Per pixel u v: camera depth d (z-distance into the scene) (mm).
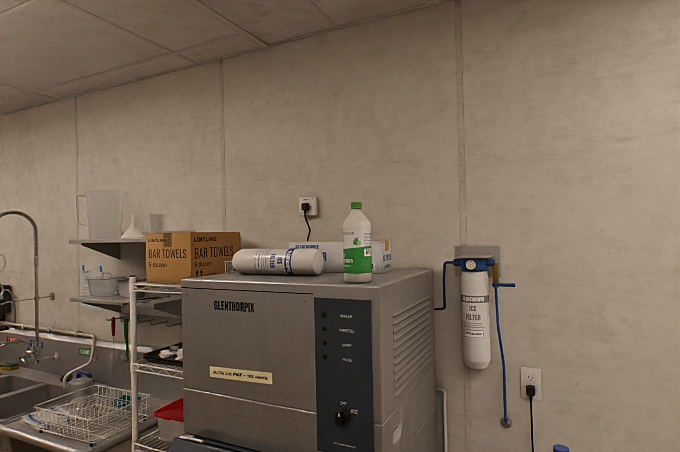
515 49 1646
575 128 1556
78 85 2639
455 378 1744
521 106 1636
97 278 2729
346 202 1961
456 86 1744
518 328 1640
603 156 1518
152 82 2516
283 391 1367
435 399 1745
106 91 2696
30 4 1713
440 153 1772
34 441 1937
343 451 1270
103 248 2537
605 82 1516
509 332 1654
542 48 1604
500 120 1669
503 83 1665
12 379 2849
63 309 2889
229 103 2262
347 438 1264
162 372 2425
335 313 1282
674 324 1429
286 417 1362
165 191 2468
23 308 3096
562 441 1574
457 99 1740
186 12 1808
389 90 1870
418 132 1813
